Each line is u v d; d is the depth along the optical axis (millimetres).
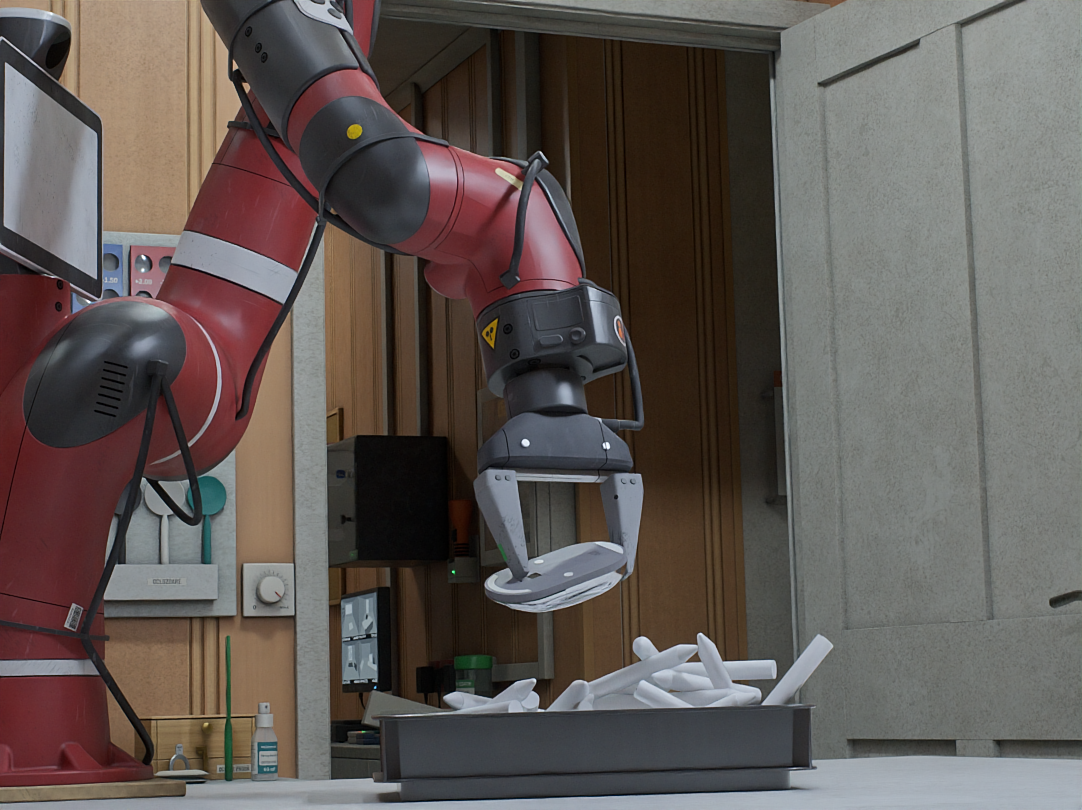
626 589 5158
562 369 1637
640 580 5174
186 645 3452
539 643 5287
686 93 5398
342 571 6831
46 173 1784
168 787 1672
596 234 5256
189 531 3464
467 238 1640
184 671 3445
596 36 3980
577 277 1675
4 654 1683
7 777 1635
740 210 5409
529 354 1627
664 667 1586
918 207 3639
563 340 1631
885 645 3644
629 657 5137
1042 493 3341
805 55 3920
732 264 5377
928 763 1952
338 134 1617
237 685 3473
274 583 3484
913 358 3633
